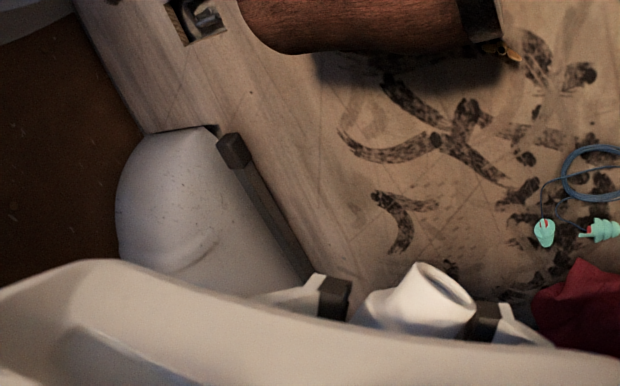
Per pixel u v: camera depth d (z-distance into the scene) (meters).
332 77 0.407
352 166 0.492
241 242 0.615
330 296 0.127
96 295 0.085
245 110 0.503
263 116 0.497
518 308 0.544
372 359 0.076
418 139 0.415
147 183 0.573
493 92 0.330
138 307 0.085
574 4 0.230
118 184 0.630
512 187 0.396
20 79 0.449
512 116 0.337
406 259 0.581
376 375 0.071
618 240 0.358
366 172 0.488
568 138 0.315
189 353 0.072
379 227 0.555
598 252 0.385
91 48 0.543
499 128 0.354
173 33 0.453
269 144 0.531
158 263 0.564
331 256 0.669
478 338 0.114
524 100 0.317
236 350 0.075
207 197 0.569
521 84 0.307
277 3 0.235
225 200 0.588
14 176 0.458
